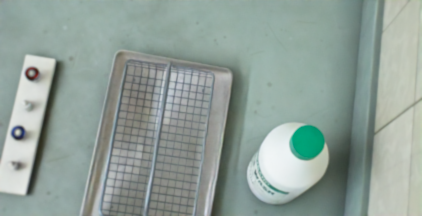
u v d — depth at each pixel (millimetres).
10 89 968
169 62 905
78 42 995
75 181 940
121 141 947
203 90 976
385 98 876
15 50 985
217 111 978
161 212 933
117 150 952
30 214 923
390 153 818
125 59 990
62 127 959
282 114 989
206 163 956
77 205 931
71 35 998
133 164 939
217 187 952
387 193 805
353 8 1044
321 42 1024
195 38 1011
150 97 977
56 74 980
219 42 1012
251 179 914
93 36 1000
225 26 1020
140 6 1018
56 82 976
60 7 1008
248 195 952
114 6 1015
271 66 1008
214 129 971
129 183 940
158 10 1019
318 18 1035
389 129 837
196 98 981
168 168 950
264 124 983
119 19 1010
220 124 973
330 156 977
